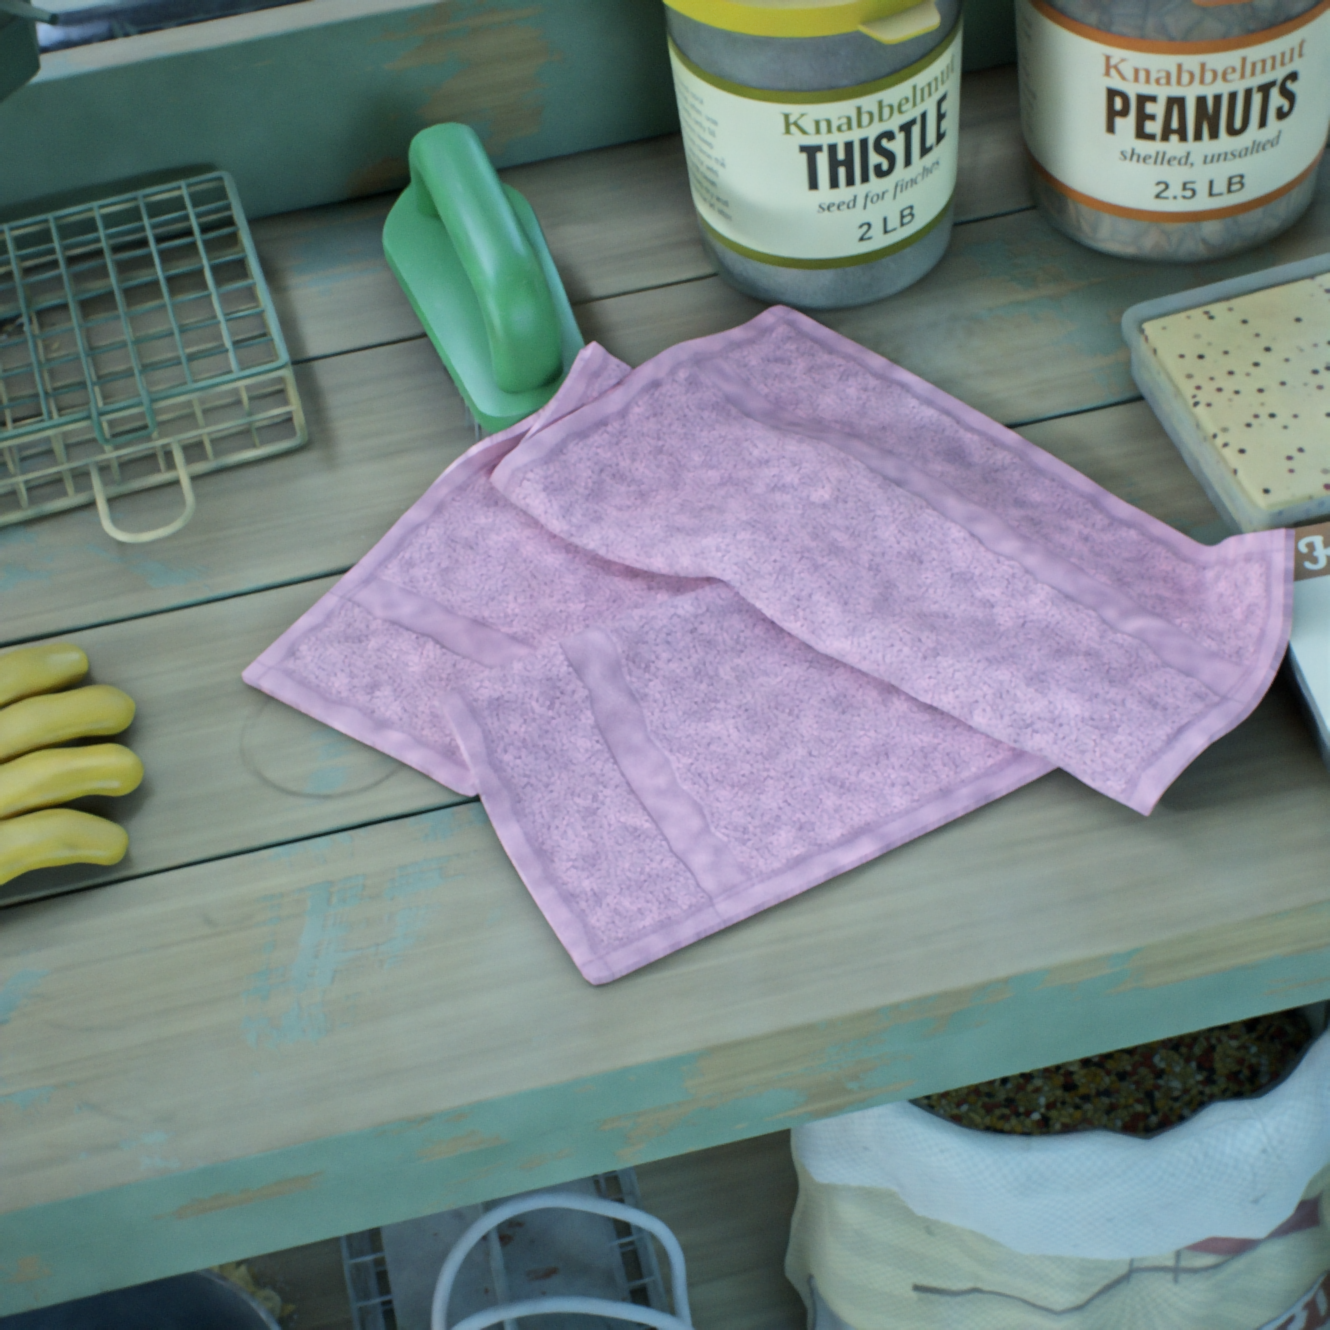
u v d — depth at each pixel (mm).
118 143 1152
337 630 1017
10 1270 941
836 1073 966
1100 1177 1215
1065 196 1129
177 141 1158
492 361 1047
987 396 1081
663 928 912
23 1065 901
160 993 916
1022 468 1044
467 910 929
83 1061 900
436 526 1049
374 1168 889
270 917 934
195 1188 875
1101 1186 1215
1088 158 1098
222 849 957
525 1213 1411
